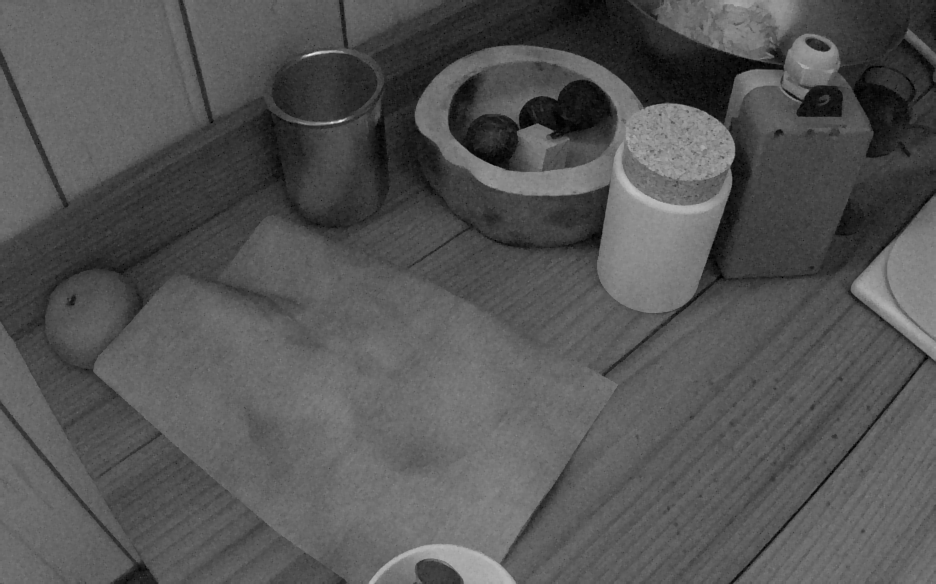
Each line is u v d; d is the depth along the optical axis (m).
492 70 0.644
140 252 0.602
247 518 0.492
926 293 0.567
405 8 0.668
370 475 0.499
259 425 0.523
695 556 0.479
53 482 0.713
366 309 0.565
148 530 0.485
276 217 0.627
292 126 0.548
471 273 0.604
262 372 0.535
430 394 0.541
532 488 0.495
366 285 0.577
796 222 0.555
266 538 0.485
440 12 0.675
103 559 0.840
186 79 0.565
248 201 0.645
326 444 0.520
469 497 0.493
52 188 0.539
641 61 0.647
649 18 0.595
